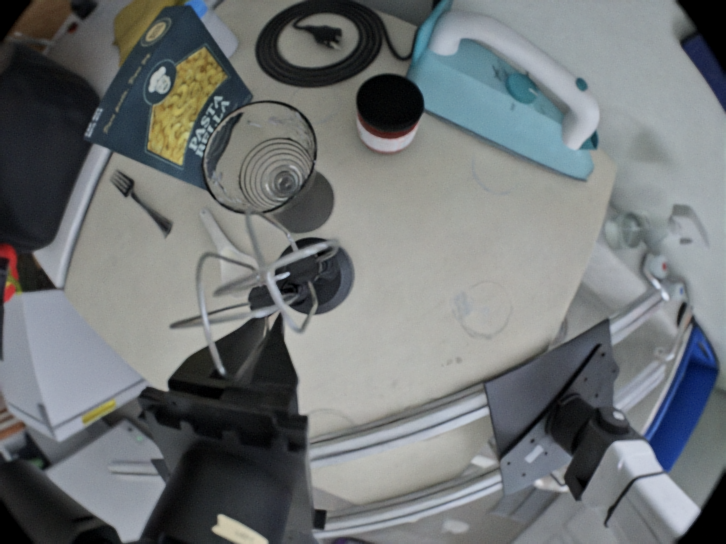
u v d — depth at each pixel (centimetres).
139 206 36.2
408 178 35.1
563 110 37.8
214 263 36.0
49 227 33.4
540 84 36.1
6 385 52.7
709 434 51.8
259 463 11.2
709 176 20.5
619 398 32.9
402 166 35.1
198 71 23.0
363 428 34.9
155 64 17.4
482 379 35.5
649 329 58.0
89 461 89.5
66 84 23.8
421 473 36.1
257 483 10.4
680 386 67.1
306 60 35.0
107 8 35.5
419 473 36.1
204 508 8.1
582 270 34.7
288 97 35.2
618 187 43.4
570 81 20.5
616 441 17.3
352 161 35.2
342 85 35.0
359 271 35.6
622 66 21.3
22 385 52.0
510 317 35.2
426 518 136.4
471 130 33.7
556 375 31.6
